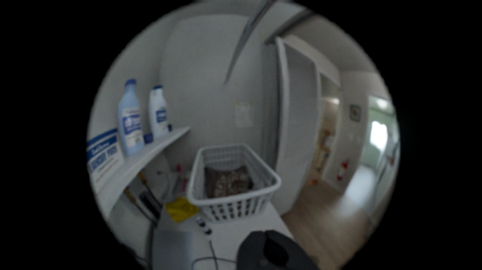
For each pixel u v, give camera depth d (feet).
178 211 1.210
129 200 0.560
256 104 2.340
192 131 2.173
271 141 2.419
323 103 11.950
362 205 1.951
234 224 1.185
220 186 1.925
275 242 0.219
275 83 1.889
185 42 1.112
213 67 1.717
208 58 1.572
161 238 0.619
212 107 2.104
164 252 0.411
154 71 1.081
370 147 5.146
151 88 1.225
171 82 1.555
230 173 2.092
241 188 1.912
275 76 1.819
